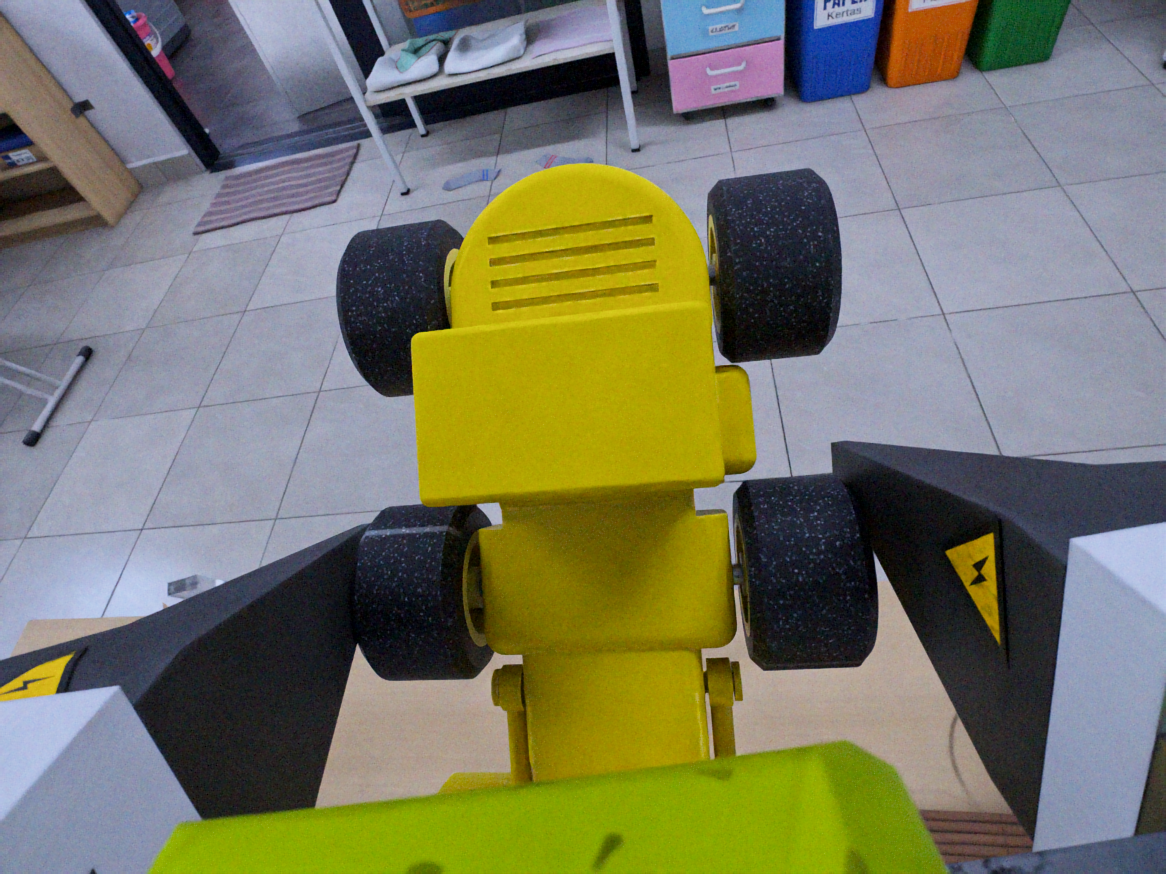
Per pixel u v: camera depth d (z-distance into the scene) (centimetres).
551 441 8.0
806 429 138.4
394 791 31.7
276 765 8.0
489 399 8.2
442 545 10.5
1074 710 5.5
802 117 205.5
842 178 183.7
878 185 178.6
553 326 8.1
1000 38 189.9
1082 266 147.1
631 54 226.2
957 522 7.1
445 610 10.2
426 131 253.0
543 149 228.5
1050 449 123.5
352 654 10.5
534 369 8.1
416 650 10.4
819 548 9.4
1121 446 120.6
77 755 5.4
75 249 268.3
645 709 10.4
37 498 181.3
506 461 8.1
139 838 5.8
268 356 194.7
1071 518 5.8
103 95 255.5
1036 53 193.3
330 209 237.5
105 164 269.6
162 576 154.3
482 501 8.2
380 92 206.4
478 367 8.2
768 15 185.4
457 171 232.8
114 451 185.4
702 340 7.8
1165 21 194.8
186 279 232.2
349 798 31.9
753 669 31.3
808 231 9.6
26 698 6.1
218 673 7.3
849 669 30.3
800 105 209.7
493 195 218.2
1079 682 5.4
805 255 9.6
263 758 7.8
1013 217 160.6
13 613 158.1
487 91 254.0
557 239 10.2
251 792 7.5
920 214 168.4
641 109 229.8
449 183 227.5
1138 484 6.2
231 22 408.7
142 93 254.6
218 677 7.3
